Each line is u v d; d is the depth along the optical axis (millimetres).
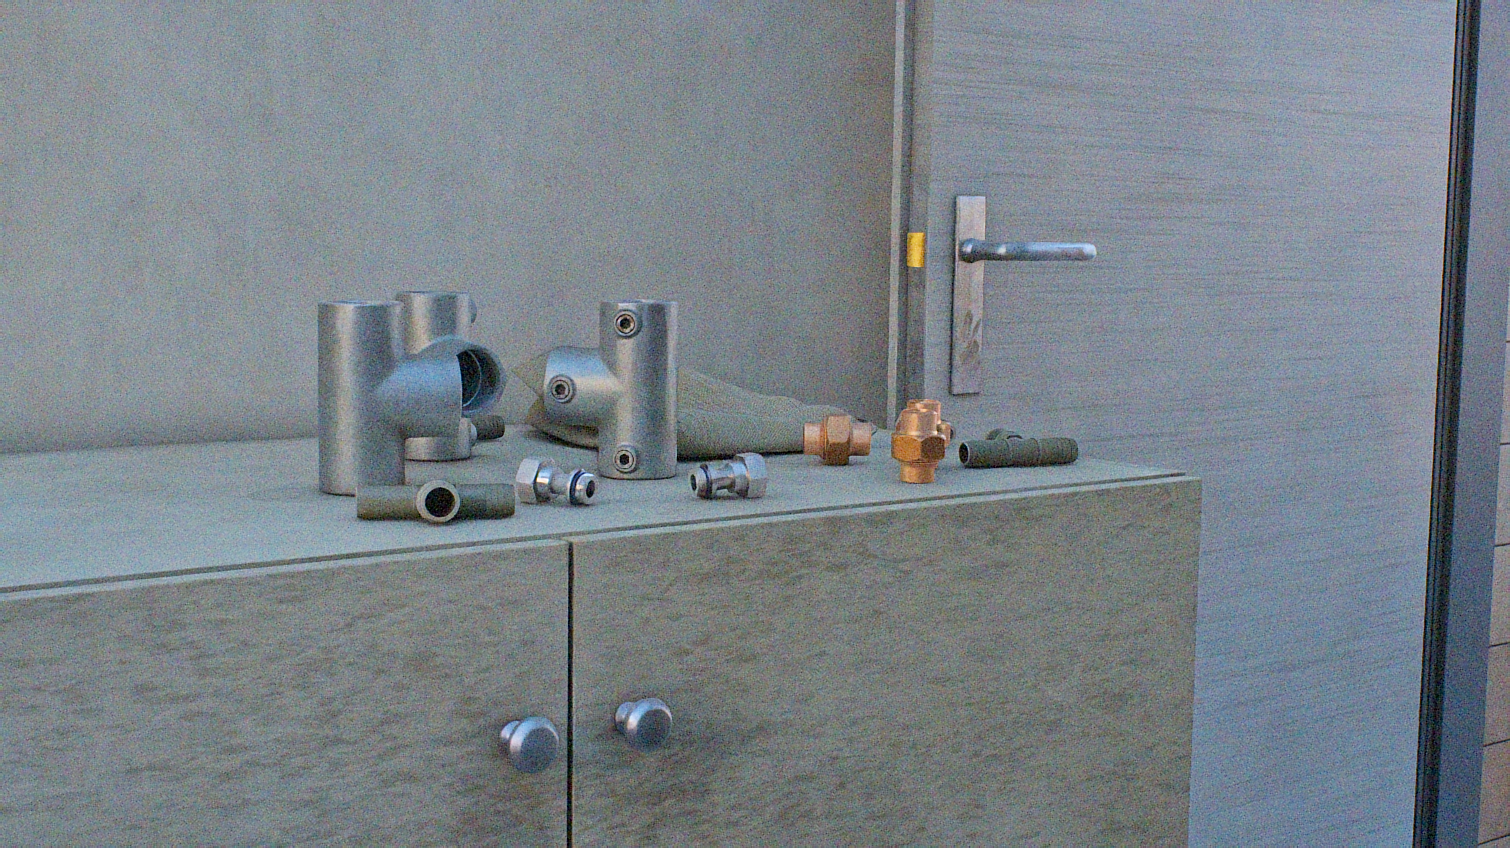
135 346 1663
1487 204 2659
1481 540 2726
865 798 1400
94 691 1053
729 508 1360
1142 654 1568
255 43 1702
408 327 1585
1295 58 2351
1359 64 2434
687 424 1617
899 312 2014
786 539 1334
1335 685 2525
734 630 1314
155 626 1070
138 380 1667
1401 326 2545
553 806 1239
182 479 1464
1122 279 2187
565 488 1348
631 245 1958
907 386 2027
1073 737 1527
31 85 1591
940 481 1521
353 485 1386
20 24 1581
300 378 1756
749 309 2055
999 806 1484
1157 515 1563
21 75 1585
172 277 1677
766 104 2044
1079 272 2141
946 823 1452
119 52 1631
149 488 1414
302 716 1128
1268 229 2348
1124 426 2212
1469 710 2747
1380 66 2463
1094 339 2167
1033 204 2085
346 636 1140
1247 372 2347
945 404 2028
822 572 1356
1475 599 2730
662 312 1492
